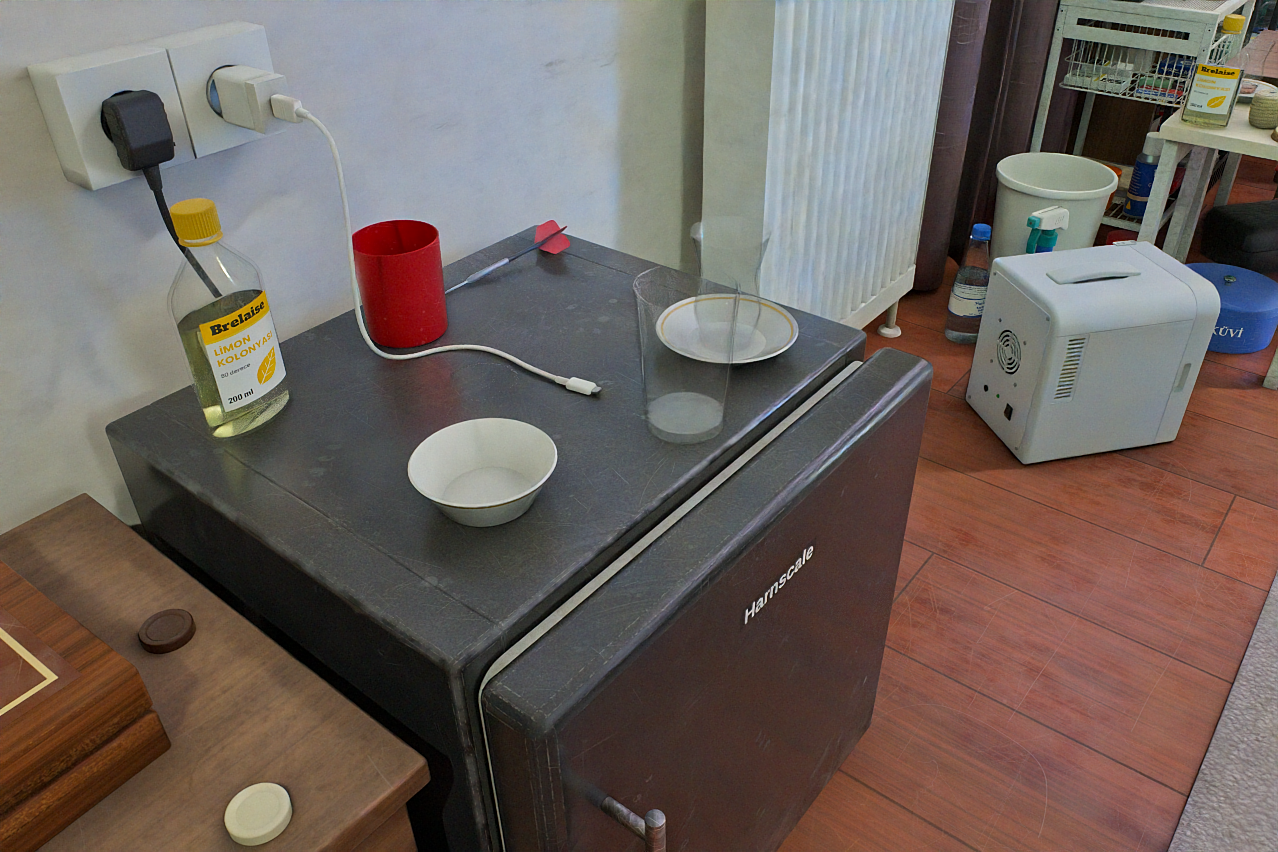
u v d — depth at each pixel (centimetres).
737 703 70.8
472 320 85.6
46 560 68.3
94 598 65.1
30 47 66.0
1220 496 143.2
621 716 56.7
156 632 61.7
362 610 57.5
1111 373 142.4
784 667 76.2
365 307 80.7
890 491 81.7
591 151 114.8
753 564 64.2
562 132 109.8
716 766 72.0
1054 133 214.7
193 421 73.3
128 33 70.6
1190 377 146.3
